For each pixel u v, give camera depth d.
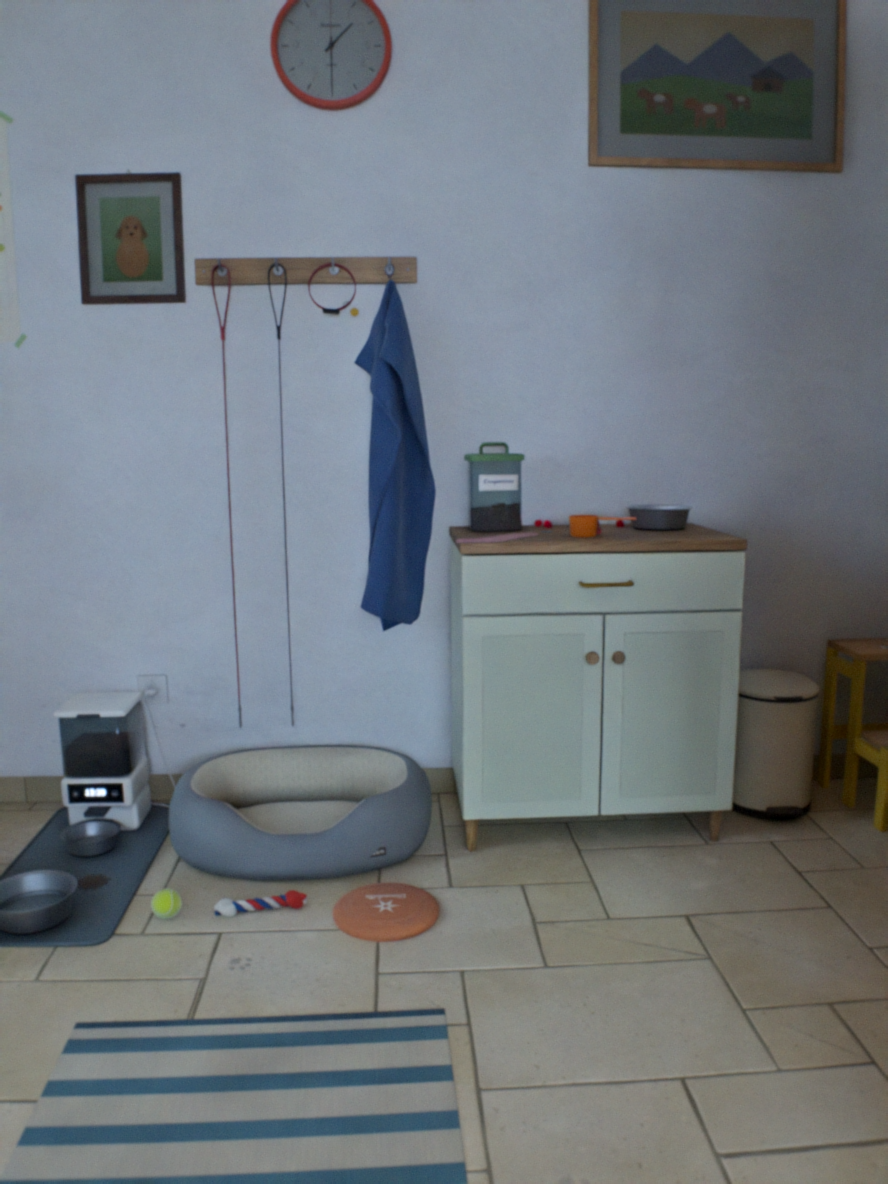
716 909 2.036
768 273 2.533
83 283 2.426
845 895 2.080
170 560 2.581
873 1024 1.610
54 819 2.543
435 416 2.553
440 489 2.587
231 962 1.848
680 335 2.550
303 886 2.168
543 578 2.197
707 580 2.219
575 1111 1.420
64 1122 1.385
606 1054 1.555
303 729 2.683
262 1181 1.276
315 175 2.429
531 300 2.513
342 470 2.564
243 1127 1.382
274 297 2.477
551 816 2.300
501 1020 1.655
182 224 2.426
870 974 1.766
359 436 2.551
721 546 2.206
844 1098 1.426
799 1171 1.280
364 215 2.453
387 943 1.919
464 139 2.433
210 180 2.417
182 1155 1.323
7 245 2.415
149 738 2.663
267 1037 1.602
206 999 1.722
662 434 2.594
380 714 2.687
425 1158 1.320
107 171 2.398
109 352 2.477
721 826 2.471
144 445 2.524
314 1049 1.569
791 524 2.657
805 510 2.652
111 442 2.518
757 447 2.614
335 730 2.688
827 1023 1.619
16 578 2.566
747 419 2.599
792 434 2.613
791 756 2.471
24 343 2.461
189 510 2.560
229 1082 1.484
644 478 2.612
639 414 2.581
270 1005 1.704
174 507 2.557
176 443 2.528
